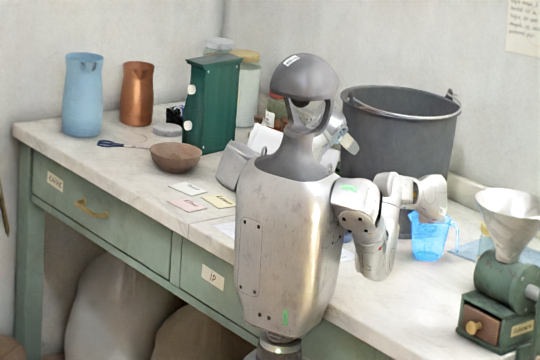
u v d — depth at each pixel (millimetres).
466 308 2569
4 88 3619
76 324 3735
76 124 3558
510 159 3237
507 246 2508
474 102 3309
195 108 3499
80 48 3754
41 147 3525
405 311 2676
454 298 2765
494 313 2517
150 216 3150
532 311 2552
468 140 3339
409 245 3038
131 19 3847
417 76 3454
